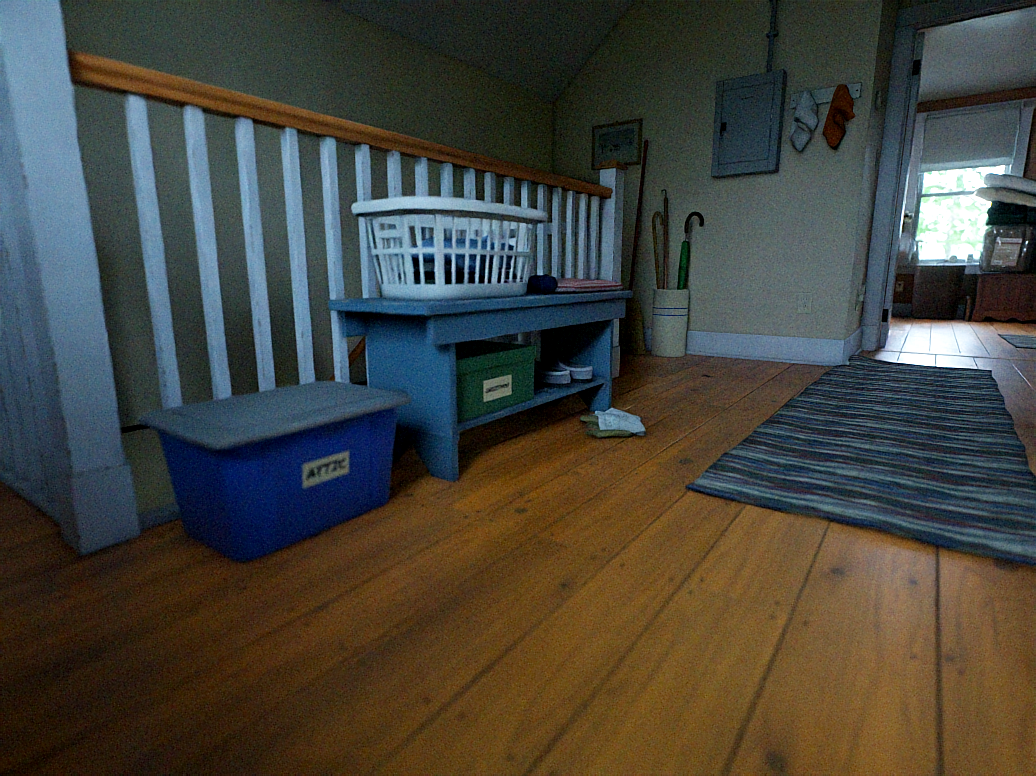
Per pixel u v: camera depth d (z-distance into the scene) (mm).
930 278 6278
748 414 2144
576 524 1215
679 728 672
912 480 1450
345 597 944
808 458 1624
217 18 2159
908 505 1298
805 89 3114
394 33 2833
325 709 702
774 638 836
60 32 975
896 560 1061
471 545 1123
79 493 1067
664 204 3641
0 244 1256
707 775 609
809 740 654
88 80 1032
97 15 1861
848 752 638
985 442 1768
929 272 6274
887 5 3053
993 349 3906
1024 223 5729
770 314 3399
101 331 1072
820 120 3096
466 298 1457
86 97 1862
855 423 1997
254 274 1334
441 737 660
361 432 1209
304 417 1091
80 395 1057
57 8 968
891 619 882
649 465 1585
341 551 1098
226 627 864
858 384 2683
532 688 737
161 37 2016
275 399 1234
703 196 3519
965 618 884
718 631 853
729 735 662
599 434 1837
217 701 716
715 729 671
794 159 3198
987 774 611
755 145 3213
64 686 742
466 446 1758
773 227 3315
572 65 3785
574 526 1205
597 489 1410
